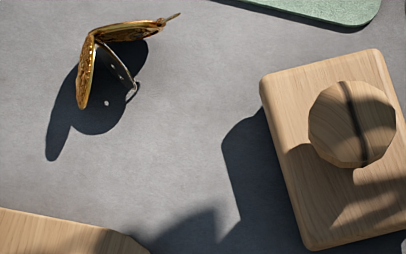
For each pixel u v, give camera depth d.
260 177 0.628
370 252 0.613
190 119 0.640
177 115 0.641
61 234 0.601
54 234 0.601
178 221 0.622
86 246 0.598
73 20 0.661
